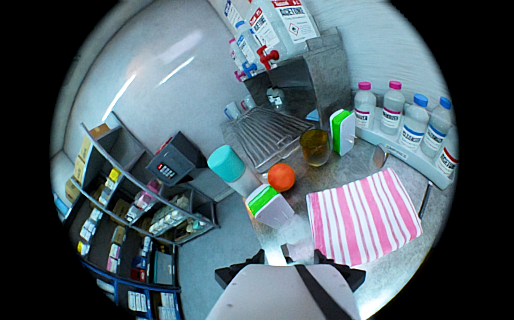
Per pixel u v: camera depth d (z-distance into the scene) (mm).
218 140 1199
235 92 1019
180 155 815
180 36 578
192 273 886
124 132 750
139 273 523
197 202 1515
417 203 80
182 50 657
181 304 527
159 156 748
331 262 81
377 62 169
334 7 130
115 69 436
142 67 577
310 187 264
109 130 524
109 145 648
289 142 376
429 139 80
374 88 238
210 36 672
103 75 381
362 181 181
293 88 653
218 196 1576
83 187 373
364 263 87
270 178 274
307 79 517
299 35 228
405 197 101
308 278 52
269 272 73
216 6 474
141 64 558
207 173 1345
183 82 807
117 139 734
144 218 1143
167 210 1082
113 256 369
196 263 988
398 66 114
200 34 632
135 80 601
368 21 93
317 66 240
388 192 136
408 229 65
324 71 253
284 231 220
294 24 205
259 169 371
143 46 477
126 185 973
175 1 332
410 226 64
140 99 705
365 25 111
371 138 225
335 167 261
